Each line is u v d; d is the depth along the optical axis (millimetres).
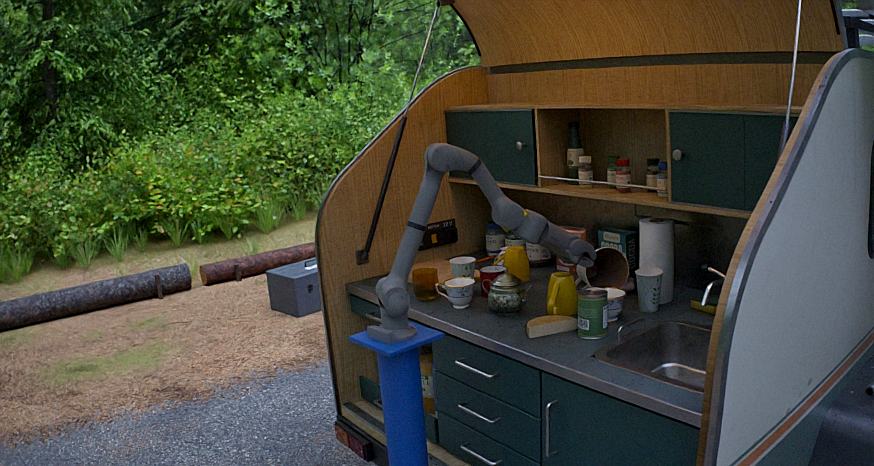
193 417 3259
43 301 4881
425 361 2161
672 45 1801
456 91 2460
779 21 1485
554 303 1770
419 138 2391
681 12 1712
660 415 1277
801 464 1416
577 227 2286
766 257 1088
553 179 2145
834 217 1297
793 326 1216
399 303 1580
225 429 3127
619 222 2127
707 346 1587
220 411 3329
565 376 1477
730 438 1109
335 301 2275
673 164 1677
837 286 1366
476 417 1808
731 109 1507
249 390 3586
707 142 1576
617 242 2023
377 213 2295
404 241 1610
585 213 2244
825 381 1415
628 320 1726
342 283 2282
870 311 1598
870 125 1426
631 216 2081
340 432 2290
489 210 2624
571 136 2092
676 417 1229
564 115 2141
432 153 1567
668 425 1259
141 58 10325
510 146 2185
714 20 1644
